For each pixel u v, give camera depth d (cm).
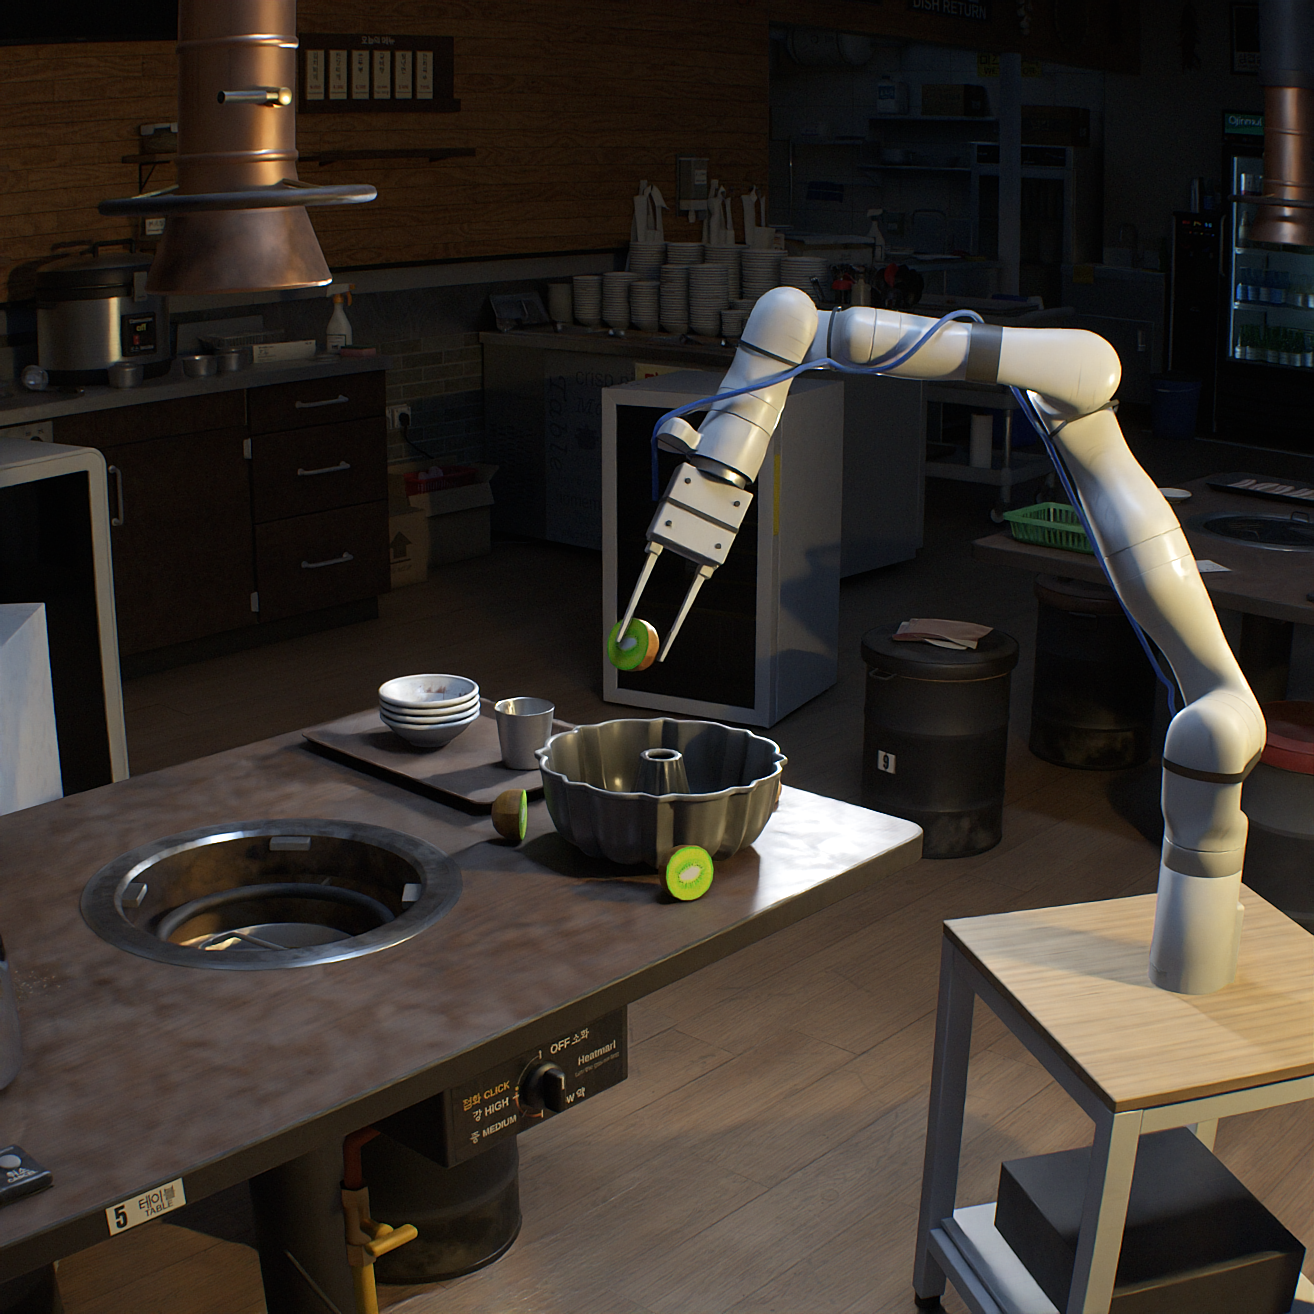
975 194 1067.2
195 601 507.3
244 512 514.1
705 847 181.7
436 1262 229.5
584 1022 158.4
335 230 599.8
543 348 641.3
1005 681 371.8
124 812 200.0
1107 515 185.3
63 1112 134.5
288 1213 185.2
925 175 1164.9
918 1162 260.0
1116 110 1020.3
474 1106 150.9
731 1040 298.9
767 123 755.5
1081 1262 175.4
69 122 512.3
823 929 342.3
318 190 151.4
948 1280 229.9
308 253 158.9
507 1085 153.5
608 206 695.0
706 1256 237.0
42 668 238.8
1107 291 997.5
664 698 470.2
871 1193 252.0
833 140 1179.3
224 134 153.0
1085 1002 188.5
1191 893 186.2
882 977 321.7
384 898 193.3
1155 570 182.7
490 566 639.4
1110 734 426.4
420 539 611.3
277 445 518.0
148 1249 233.9
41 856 186.5
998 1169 257.2
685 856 176.7
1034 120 1049.2
